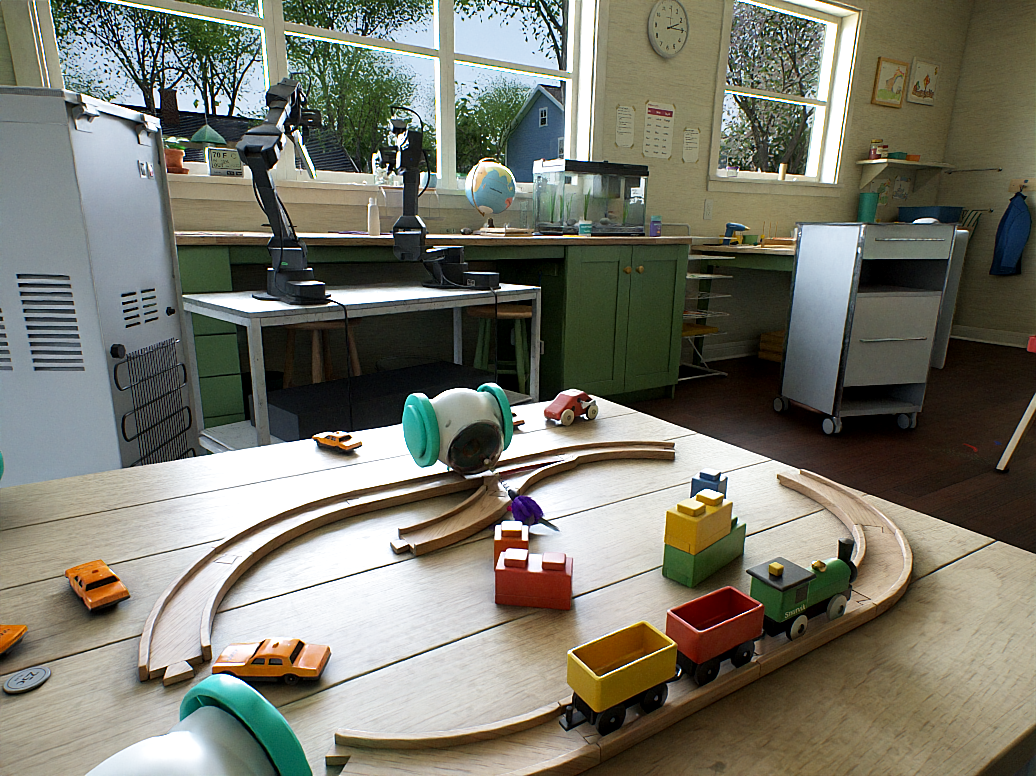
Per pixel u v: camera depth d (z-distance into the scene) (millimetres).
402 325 3075
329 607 541
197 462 853
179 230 2506
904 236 2608
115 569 596
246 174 2687
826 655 494
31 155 1046
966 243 2718
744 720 427
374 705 434
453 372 2403
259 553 613
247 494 757
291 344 2459
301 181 2671
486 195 2883
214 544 642
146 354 1280
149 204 1292
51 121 1036
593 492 778
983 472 2410
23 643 495
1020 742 422
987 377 3935
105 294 1148
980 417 3105
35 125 1036
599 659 423
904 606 560
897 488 2244
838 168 4545
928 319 2737
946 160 5219
